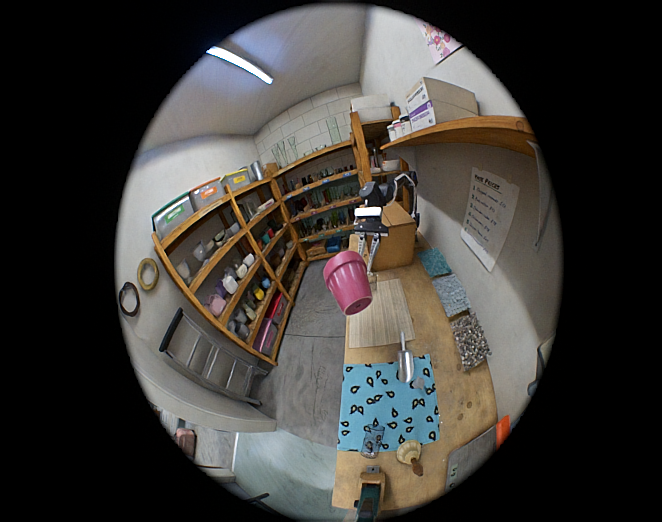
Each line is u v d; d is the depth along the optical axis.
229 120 0.688
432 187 0.547
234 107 0.553
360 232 0.431
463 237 0.368
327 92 1.073
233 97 0.411
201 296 0.759
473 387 0.158
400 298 0.546
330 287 0.355
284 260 1.891
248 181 1.313
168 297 0.380
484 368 0.171
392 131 0.537
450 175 0.361
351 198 1.807
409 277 0.615
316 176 1.751
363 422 0.245
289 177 1.980
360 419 0.256
